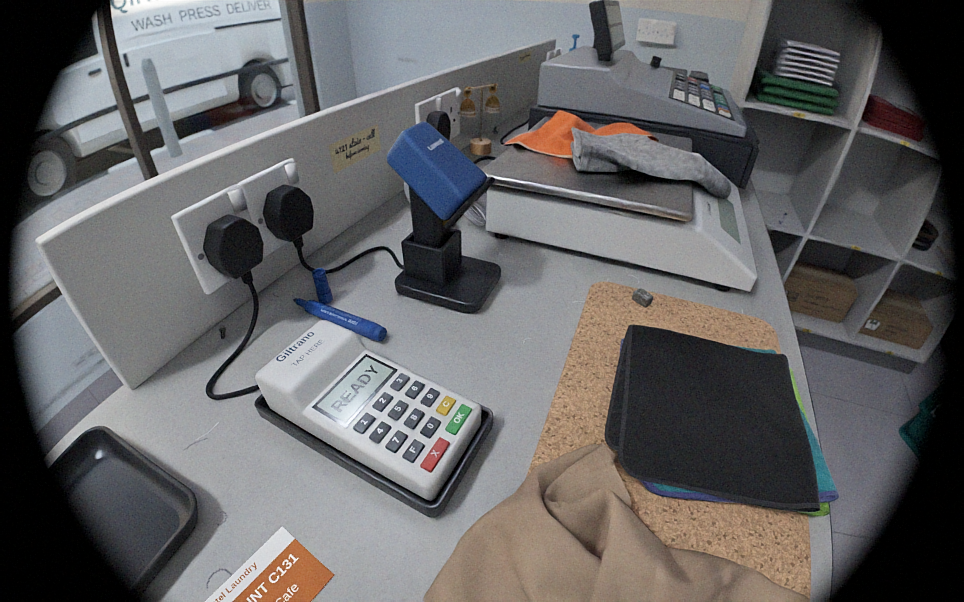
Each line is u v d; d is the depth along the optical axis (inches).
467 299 17.67
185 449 12.26
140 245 13.12
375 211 25.68
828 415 54.91
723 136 26.90
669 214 17.88
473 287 18.37
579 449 12.46
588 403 14.13
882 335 60.78
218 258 13.90
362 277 20.02
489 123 39.35
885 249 53.29
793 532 10.30
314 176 20.26
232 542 10.12
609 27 27.47
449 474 11.56
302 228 17.27
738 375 13.81
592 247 20.78
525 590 8.97
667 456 11.47
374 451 11.11
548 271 20.71
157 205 13.35
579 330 17.10
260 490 11.40
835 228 57.74
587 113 30.02
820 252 69.43
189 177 14.22
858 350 62.68
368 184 24.52
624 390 13.67
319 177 20.61
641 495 11.47
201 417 13.29
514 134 39.07
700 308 18.38
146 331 14.03
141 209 12.84
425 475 10.68
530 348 16.36
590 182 19.95
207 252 13.99
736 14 56.00
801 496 10.09
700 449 11.53
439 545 10.44
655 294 19.17
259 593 9.13
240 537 10.25
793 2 51.37
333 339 13.40
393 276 20.13
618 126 25.39
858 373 61.27
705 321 17.66
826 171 52.66
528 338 16.81
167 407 13.51
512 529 9.83
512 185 20.17
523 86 45.63
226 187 15.82
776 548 9.99
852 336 60.92
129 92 48.70
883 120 46.17
